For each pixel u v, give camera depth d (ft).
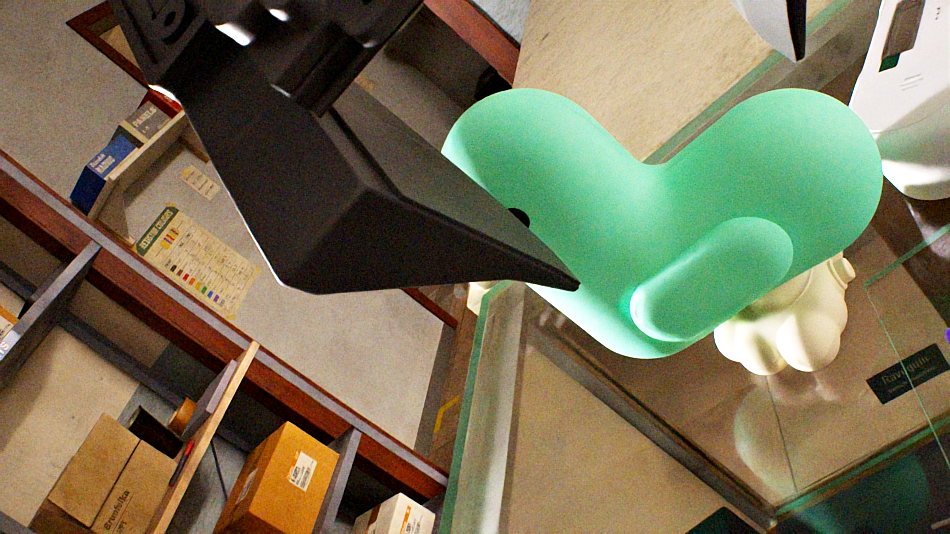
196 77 0.430
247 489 5.963
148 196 8.203
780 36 0.488
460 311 11.403
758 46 1.443
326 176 0.351
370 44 0.286
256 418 7.154
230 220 8.985
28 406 5.779
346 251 0.362
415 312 10.638
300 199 0.356
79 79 8.403
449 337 10.802
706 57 1.626
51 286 5.218
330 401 6.643
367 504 7.773
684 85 1.627
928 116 0.721
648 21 2.159
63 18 8.772
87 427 6.089
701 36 1.733
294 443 6.246
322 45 0.297
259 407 7.050
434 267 0.417
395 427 8.951
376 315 9.967
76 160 7.691
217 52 0.426
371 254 0.375
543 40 3.237
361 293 10.013
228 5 0.299
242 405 7.066
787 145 0.669
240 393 6.965
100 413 6.262
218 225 8.781
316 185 0.353
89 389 6.315
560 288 0.530
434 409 9.611
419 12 15.029
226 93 0.410
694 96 1.545
